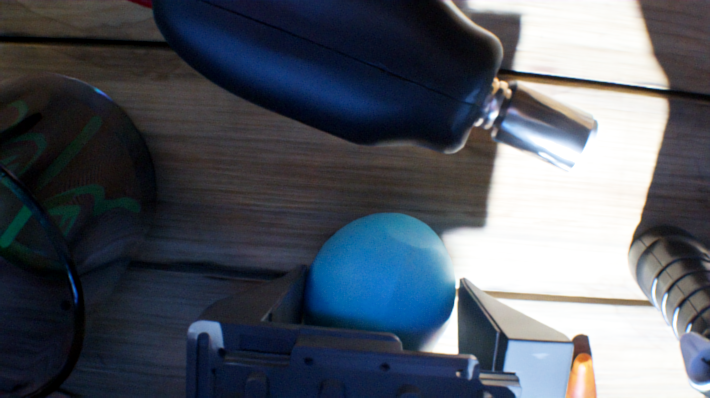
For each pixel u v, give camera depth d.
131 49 0.260
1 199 0.285
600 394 0.324
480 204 0.284
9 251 0.285
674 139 0.271
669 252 0.268
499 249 0.292
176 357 0.317
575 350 0.313
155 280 0.300
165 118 0.270
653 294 0.267
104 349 0.316
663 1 0.249
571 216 0.286
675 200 0.282
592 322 0.307
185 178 0.281
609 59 0.259
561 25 0.254
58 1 0.251
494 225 0.288
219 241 0.292
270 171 0.279
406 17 0.122
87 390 0.327
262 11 0.123
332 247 0.253
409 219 0.256
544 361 0.191
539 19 0.253
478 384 0.173
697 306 0.233
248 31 0.124
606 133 0.271
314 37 0.124
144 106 0.268
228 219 0.288
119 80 0.264
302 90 0.128
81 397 0.329
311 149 0.275
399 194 0.283
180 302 0.305
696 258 0.261
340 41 0.123
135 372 0.321
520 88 0.130
